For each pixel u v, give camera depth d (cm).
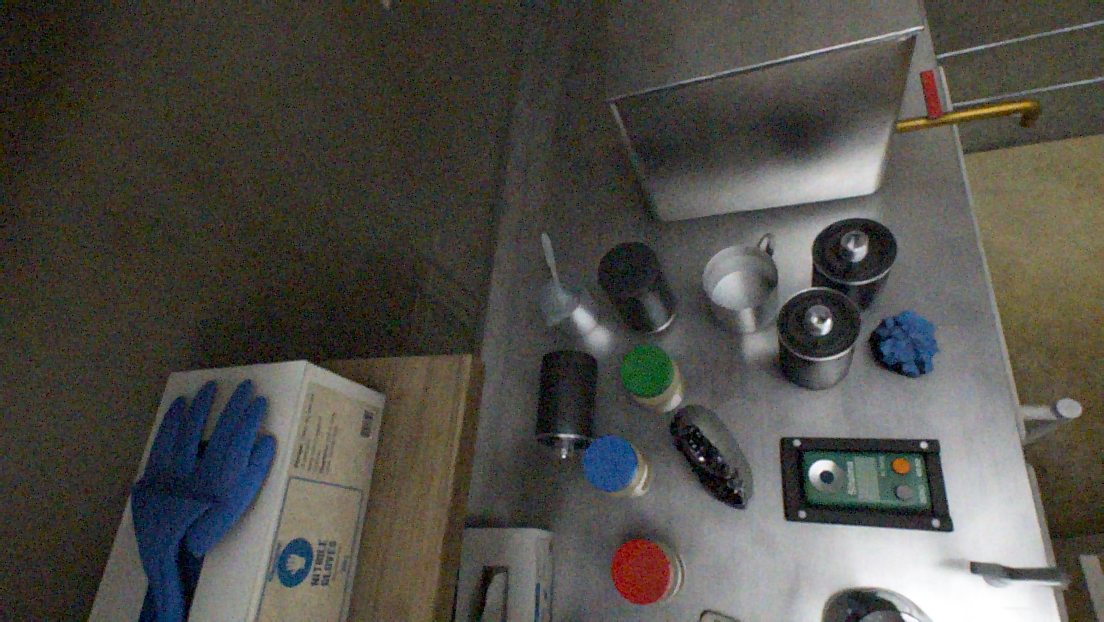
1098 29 118.9
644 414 71.9
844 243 56.4
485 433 76.4
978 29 121.5
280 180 48.9
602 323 79.2
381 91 62.6
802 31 53.7
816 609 57.2
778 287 65.7
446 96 75.4
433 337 69.1
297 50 51.6
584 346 79.0
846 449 59.8
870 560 57.0
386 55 63.8
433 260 70.1
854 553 57.7
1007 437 56.4
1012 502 54.4
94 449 34.4
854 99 57.0
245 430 28.3
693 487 66.2
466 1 82.3
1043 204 144.4
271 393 29.9
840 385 64.2
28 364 31.7
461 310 75.6
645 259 65.6
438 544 30.5
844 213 71.7
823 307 54.8
